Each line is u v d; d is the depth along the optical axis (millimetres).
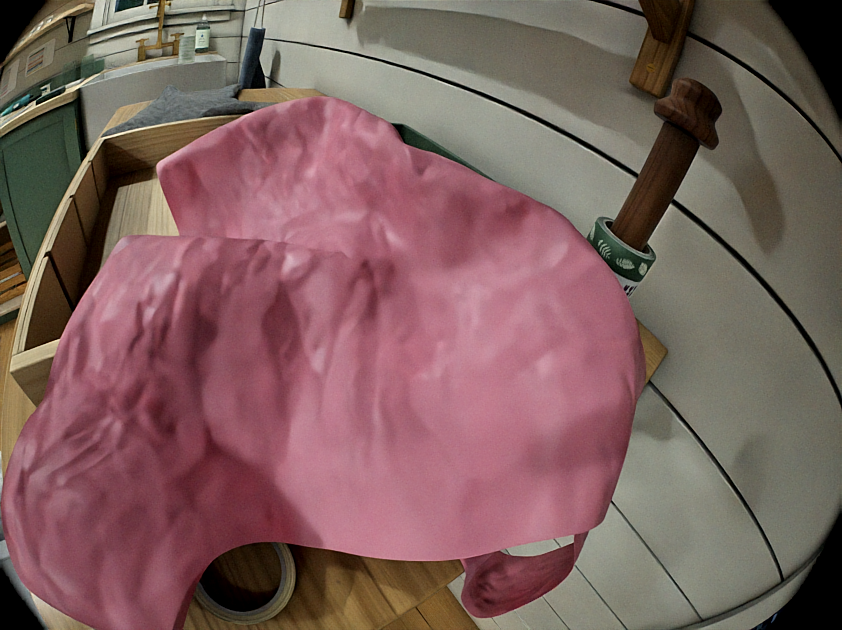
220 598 78
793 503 123
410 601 93
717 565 191
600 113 238
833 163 68
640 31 174
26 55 395
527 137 308
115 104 754
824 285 107
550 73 261
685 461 237
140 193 221
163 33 965
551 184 304
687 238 209
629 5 168
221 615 70
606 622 327
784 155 115
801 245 123
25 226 706
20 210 654
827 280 104
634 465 287
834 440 90
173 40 1026
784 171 120
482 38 305
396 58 428
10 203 594
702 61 143
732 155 156
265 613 76
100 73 831
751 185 150
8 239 929
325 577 94
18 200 626
